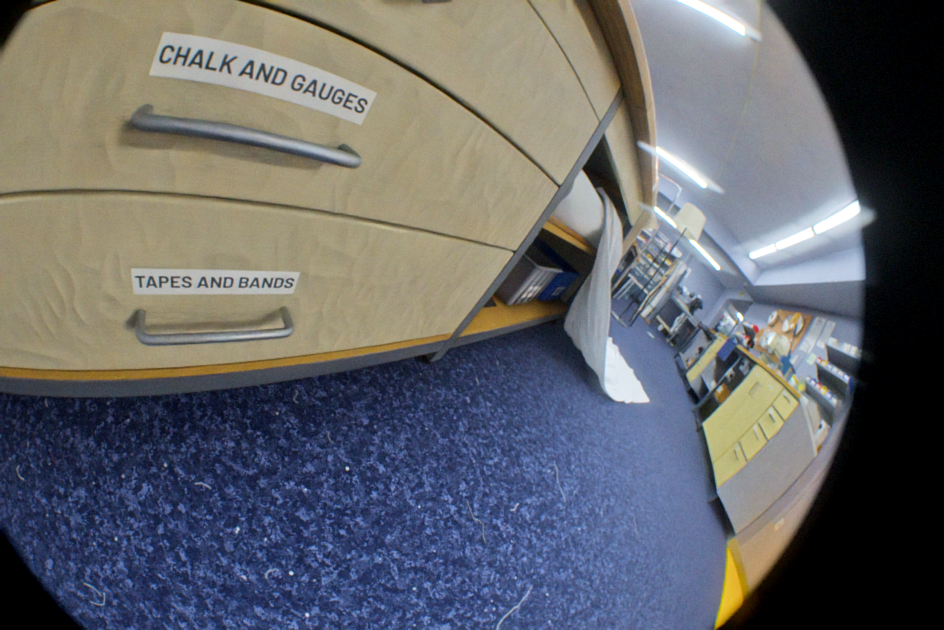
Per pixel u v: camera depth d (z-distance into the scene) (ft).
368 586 0.846
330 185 0.791
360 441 1.523
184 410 1.121
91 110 0.274
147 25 0.238
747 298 8.875
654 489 2.130
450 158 0.944
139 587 0.312
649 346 8.925
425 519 1.266
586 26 0.707
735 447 2.453
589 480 1.955
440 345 2.112
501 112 0.893
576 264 4.244
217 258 0.739
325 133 0.670
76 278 0.459
